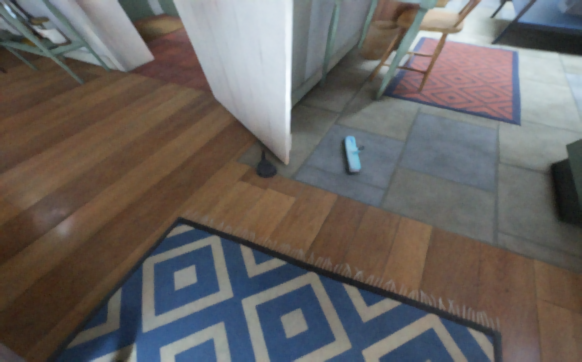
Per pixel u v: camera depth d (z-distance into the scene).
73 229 0.891
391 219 0.934
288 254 0.838
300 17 0.959
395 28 1.709
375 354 0.654
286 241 0.870
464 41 2.100
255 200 0.984
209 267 0.801
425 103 1.454
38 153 1.147
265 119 0.923
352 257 0.834
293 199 0.990
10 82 1.567
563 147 1.216
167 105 1.417
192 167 1.099
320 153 1.168
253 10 0.514
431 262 0.826
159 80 1.605
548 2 2.181
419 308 0.728
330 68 1.707
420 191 1.024
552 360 0.654
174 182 1.041
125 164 1.106
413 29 1.033
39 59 1.785
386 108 1.424
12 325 0.692
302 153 1.167
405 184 1.048
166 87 1.548
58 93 1.489
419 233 0.896
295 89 1.337
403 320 0.707
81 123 1.298
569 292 0.767
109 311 0.714
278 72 0.598
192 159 1.132
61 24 1.461
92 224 0.905
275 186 1.033
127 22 1.516
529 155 1.175
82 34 1.472
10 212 0.935
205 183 1.040
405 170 1.102
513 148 1.207
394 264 0.820
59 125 1.285
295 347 0.662
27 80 1.585
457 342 0.674
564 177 1.030
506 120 1.351
